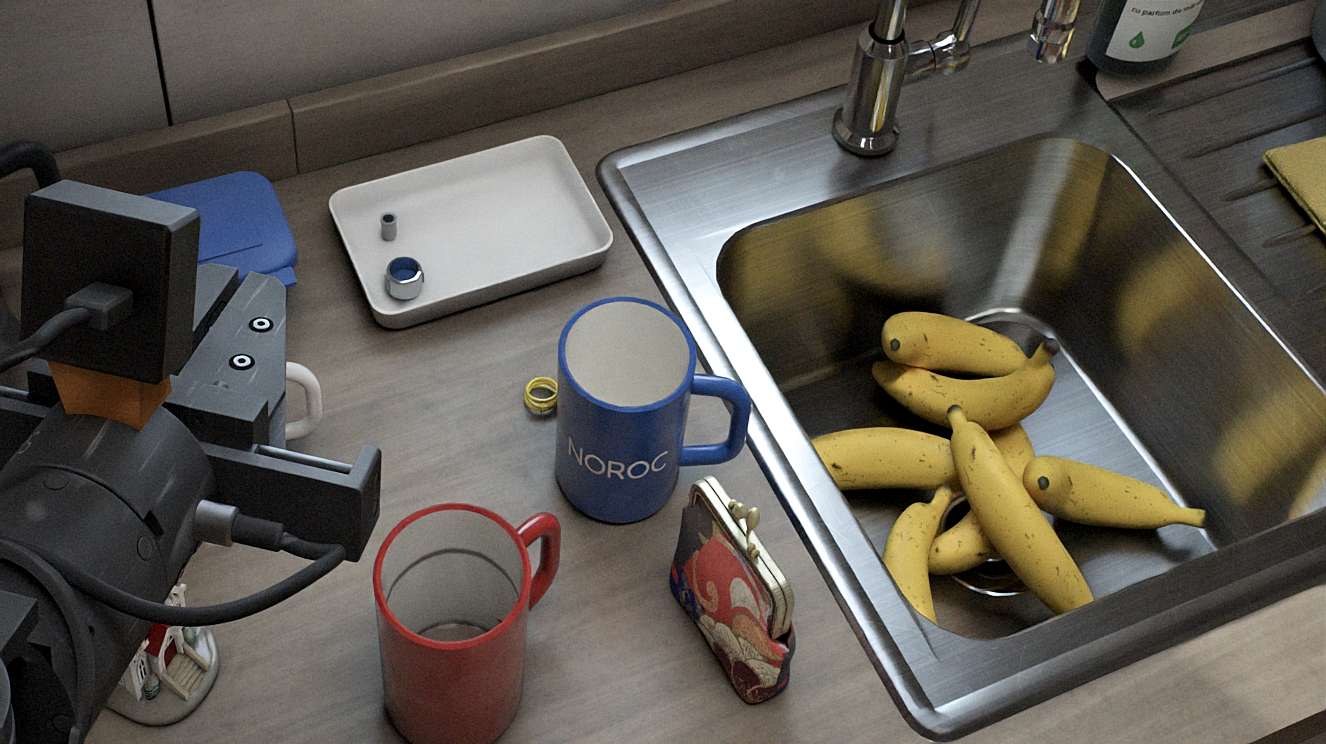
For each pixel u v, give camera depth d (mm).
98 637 434
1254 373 1110
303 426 940
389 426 982
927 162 1166
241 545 921
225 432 503
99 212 450
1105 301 1229
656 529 950
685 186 1131
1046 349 1108
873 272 1200
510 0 1128
